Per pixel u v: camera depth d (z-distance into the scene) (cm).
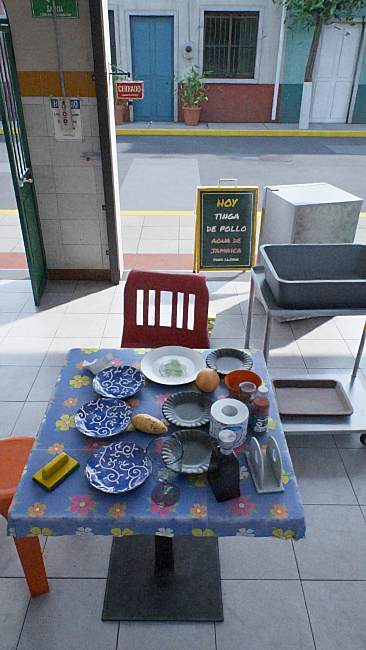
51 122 320.5
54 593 164.3
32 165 335.7
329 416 222.4
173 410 135.0
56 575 169.9
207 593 163.9
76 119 319.3
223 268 360.6
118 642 151.0
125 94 320.8
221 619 156.5
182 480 115.1
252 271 211.4
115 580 167.7
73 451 123.1
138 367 155.5
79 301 352.0
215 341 305.6
